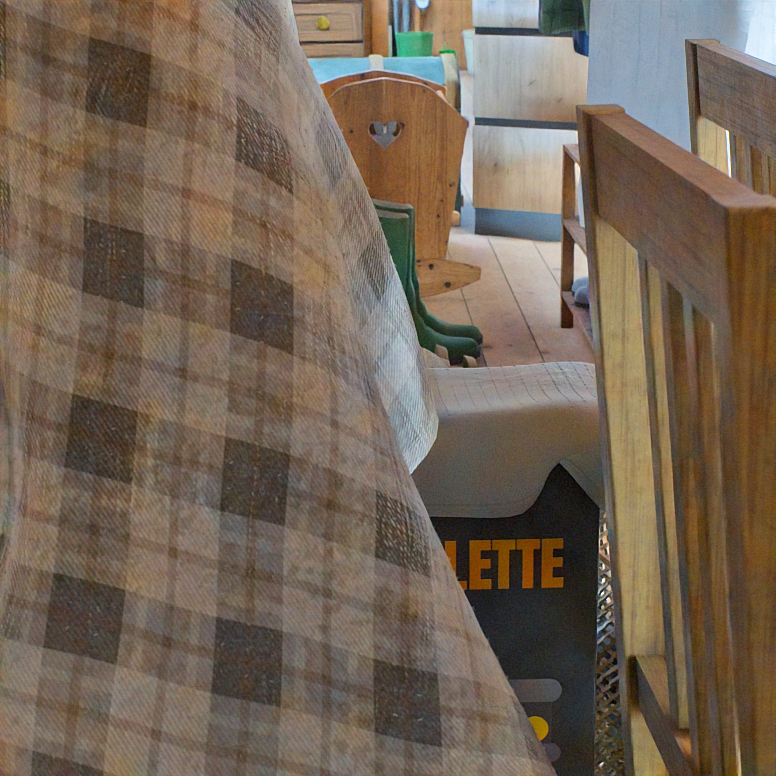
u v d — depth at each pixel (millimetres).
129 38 1016
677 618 1057
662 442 1026
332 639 991
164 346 1011
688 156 903
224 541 1004
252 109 1030
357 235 1165
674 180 861
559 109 5517
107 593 997
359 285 1181
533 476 1609
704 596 944
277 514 998
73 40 1019
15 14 1008
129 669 987
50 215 1017
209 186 1010
